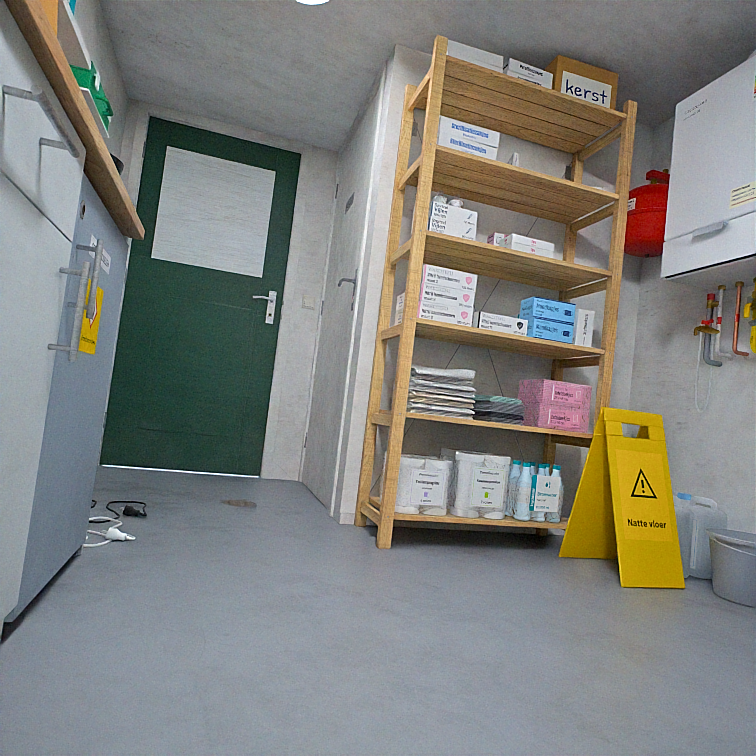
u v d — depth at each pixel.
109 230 1.216
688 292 2.336
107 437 2.898
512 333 2.022
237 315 3.104
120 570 1.330
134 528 1.728
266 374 3.152
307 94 2.726
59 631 0.979
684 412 2.276
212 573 1.387
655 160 2.627
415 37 2.224
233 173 3.135
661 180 2.407
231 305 3.101
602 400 2.109
